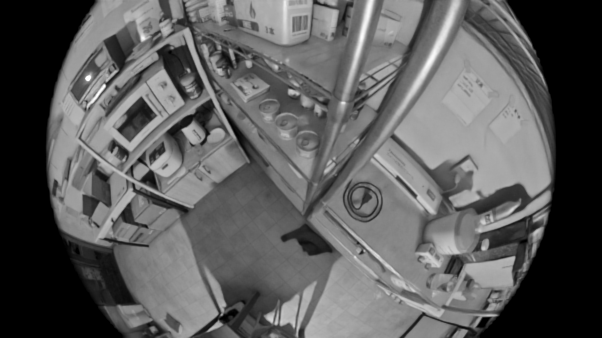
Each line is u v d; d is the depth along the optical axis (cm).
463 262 31.6
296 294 95.5
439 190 47.4
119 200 49.3
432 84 35.6
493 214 22.7
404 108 11.8
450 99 32.6
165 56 63.1
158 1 30.3
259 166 151.2
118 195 48.9
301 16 19.2
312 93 53.1
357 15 9.0
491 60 12.8
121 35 25.2
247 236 118.9
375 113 63.9
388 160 52.2
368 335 66.5
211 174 118.4
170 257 96.9
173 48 62.7
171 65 71.2
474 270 38.0
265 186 141.8
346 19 25.8
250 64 72.5
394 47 37.0
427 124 45.5
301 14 18.9
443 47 5.9
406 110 12.0
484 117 23.8
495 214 21.6
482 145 27.9
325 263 110.1
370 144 18.2
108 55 17.4
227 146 112.4
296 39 22.7
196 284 88.9
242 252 111.5
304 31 22.2
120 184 52.6
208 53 66.0
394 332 62.3
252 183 142.6
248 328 62.3
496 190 25.0
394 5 27.0
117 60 25.1
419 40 7.2
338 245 117.8
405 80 10.1
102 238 35.3
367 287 96.8
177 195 98.9
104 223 37.7
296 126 49.1
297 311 86.7
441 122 39.9
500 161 21.7
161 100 55.3
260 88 61.5
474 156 32.4
